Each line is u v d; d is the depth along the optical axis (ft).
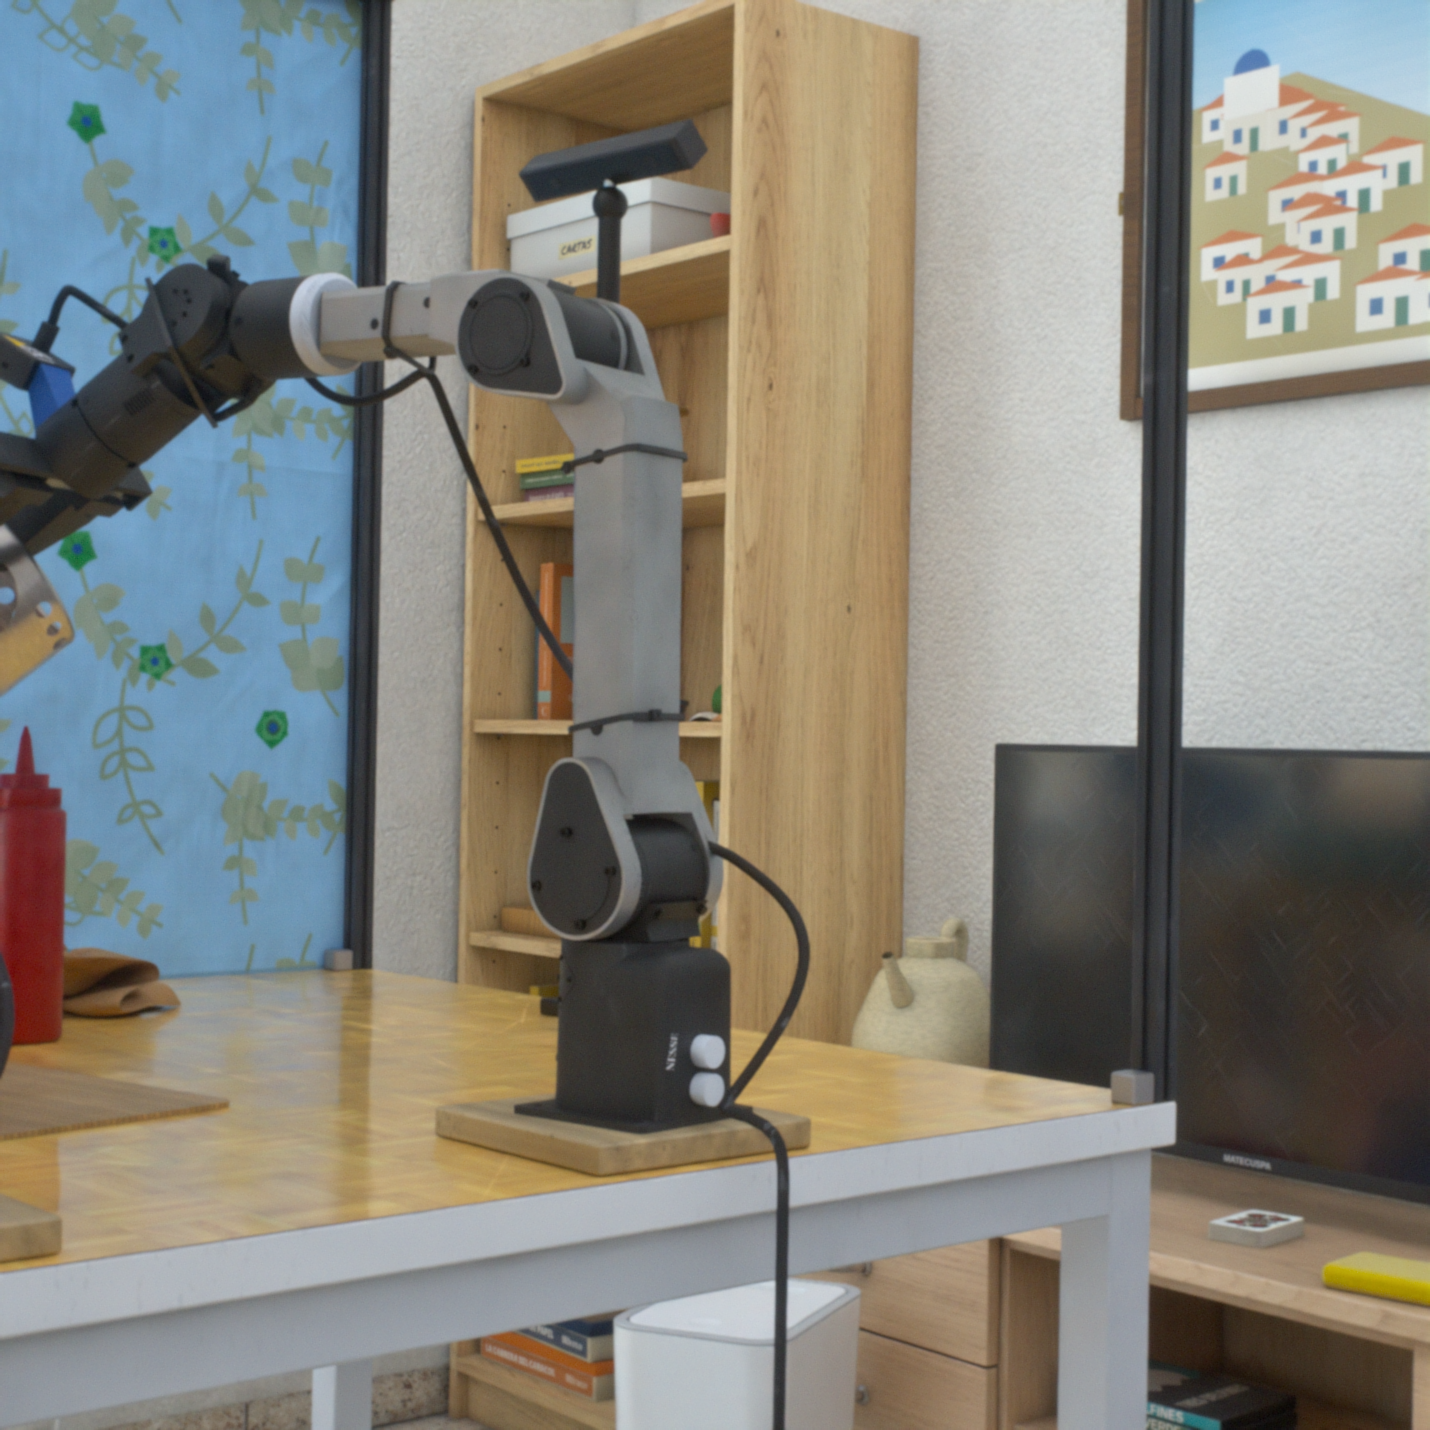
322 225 6.574
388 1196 3.390
